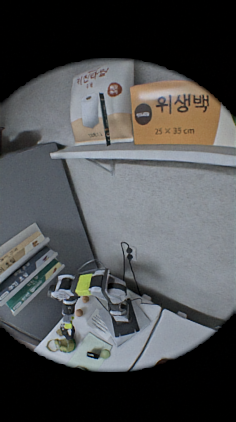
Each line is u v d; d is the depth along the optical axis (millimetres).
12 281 534
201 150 208
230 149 203
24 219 578
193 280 649
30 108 632
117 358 542
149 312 701
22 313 650
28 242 572
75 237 869
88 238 1053
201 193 417
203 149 213
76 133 425
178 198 473
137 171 507
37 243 599
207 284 607
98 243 1004
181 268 653
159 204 531
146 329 634
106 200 694
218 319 699
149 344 576
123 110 320
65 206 748
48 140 693
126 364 512
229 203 380
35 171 568
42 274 671
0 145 595
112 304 508
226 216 405
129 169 522
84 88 339
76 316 731
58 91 491
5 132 919
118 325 652
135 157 272
